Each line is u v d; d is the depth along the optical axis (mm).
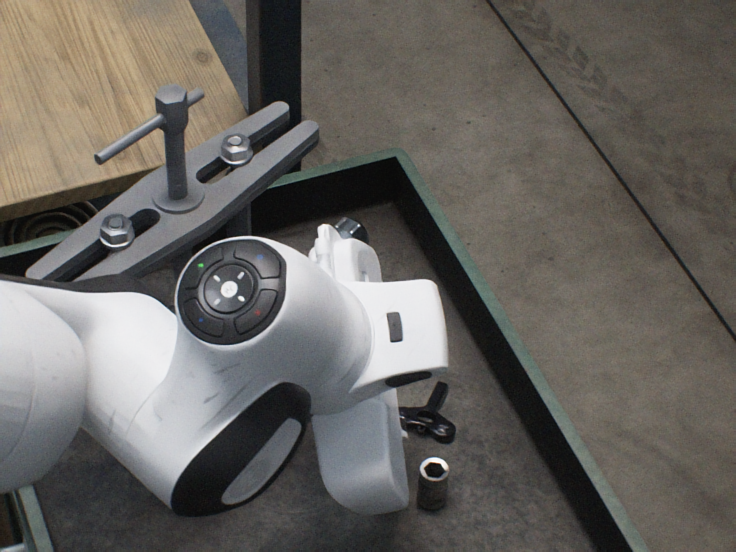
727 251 2599
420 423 1322
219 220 1162
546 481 1292
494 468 1301
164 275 1448
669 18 3030
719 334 2474
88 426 1026
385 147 2769
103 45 1553
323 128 2802
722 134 2800
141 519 1265
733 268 2573
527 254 2592
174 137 1116
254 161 1193
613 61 2937
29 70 1527
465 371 1372
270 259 960
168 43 1555
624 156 2757
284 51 1408
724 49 2967
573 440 1248
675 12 3044
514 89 2879
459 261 1382
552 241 2613
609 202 2677
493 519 1266
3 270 1395
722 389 2398
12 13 1589
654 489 2270
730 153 2765
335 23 3009
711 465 2299
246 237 975
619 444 2326
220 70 1526
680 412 2367
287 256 967
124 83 1513
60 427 797
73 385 803
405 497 1145
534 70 2917
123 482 1290
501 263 2578
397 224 1495
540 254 2593
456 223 2641
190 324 954
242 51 1582
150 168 1434
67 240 1135
